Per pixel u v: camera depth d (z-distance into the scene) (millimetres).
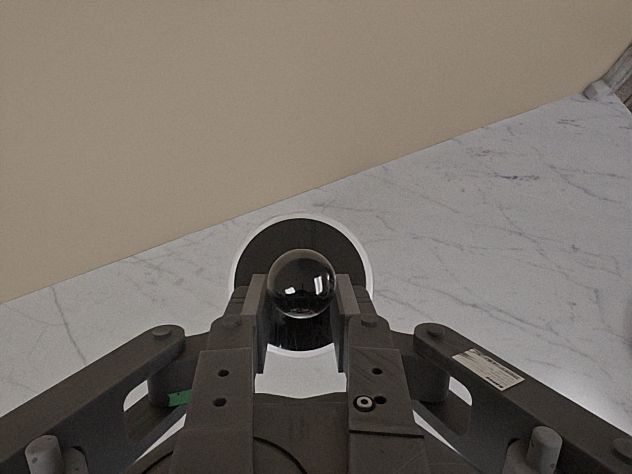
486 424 86
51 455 67
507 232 461
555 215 465
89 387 82
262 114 333
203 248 473
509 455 75
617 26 413
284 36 269
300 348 158
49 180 309
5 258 381
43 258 406
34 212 336
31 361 433
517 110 508
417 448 59
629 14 401
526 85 457
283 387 411
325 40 286
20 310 456
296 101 334
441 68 367
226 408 70
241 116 326
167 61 253
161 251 474
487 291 437
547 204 471
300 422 75
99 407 80
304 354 163
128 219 401
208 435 61
